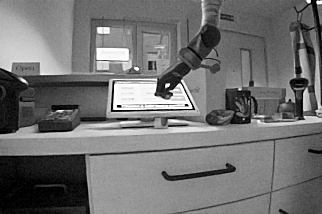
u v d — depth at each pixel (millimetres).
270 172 475
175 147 402
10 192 674
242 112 539
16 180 759
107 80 736
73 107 545
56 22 1470
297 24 1120
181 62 438
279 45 2822
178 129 451
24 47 923
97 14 2215
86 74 716
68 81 698
